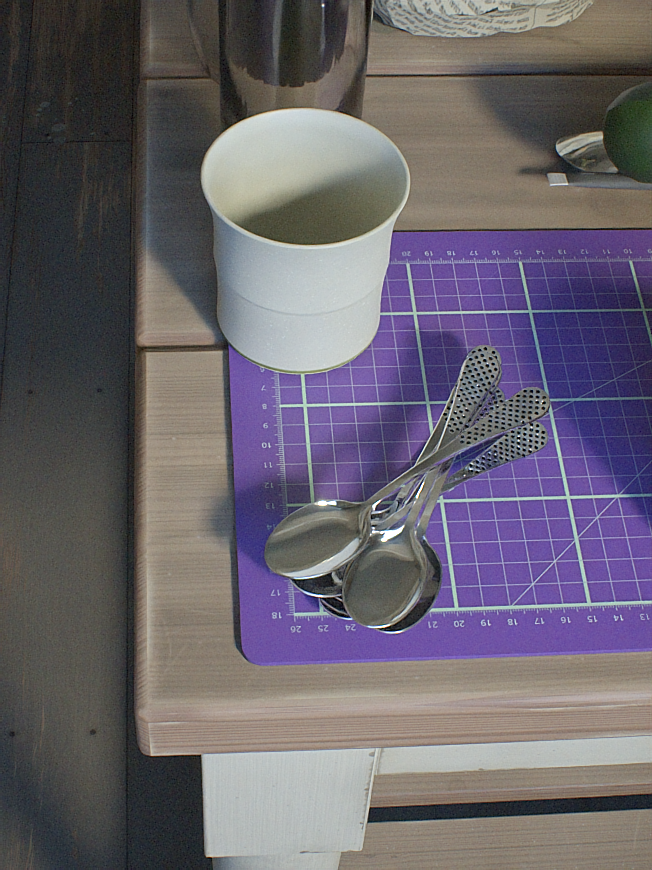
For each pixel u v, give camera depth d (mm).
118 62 2048
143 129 765
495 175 754
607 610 600
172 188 739
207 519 623
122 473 1636
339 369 669
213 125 768
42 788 1413
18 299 1781
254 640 586
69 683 1481
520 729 594
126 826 1394
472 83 796
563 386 669
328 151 658
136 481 637
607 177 729
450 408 637
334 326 646
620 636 593
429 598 587
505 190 747
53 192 1891
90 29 2090
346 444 645
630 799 1430
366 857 1185
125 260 1825
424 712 579
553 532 622
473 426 618
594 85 799
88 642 1510
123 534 1589
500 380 645
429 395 663
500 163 759
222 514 625
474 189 747
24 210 1870
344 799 682
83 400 1694
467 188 747
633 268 714
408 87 792
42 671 1488
